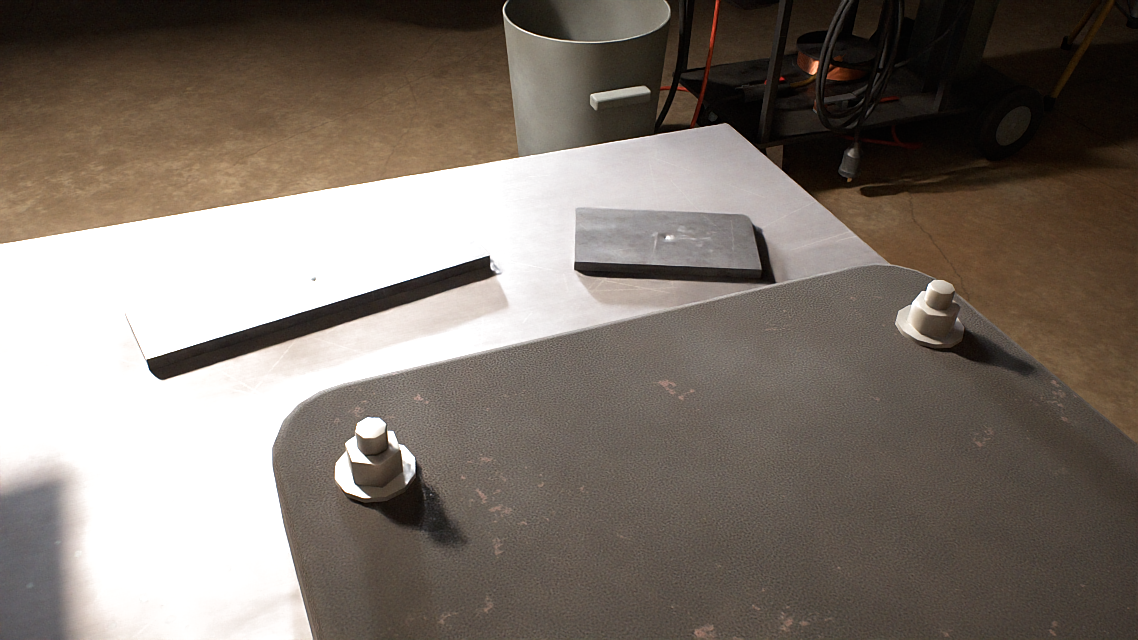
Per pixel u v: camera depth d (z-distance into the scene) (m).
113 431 0.393
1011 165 2.490
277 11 3.109
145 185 2.270
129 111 2.550
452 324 0.454
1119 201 2.369
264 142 2.448
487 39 2.995
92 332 0.440
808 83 2.436
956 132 2.622
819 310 0.405
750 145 0.599
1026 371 0.379
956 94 2.462
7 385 0.412
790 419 0.353
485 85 2.745
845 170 2.288
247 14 3.081
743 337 0.389
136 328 0.434
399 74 2.780
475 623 0.283
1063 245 2.208
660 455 0.337
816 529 0.314
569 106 2.022
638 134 2.113
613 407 0.355
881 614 0.290
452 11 3.160
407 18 3.101
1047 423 0.357
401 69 2.807
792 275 0.494
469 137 2.505
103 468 0.378
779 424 0.351
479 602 0.288
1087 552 0.311
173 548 0.350
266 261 0.488
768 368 0.375
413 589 0.291
